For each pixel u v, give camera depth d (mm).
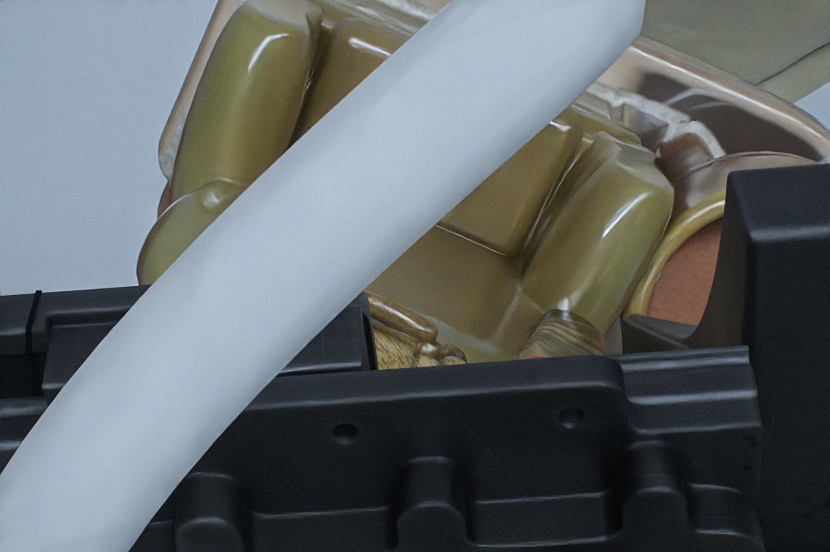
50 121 568
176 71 570
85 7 575
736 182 190
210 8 573
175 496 180
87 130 567
